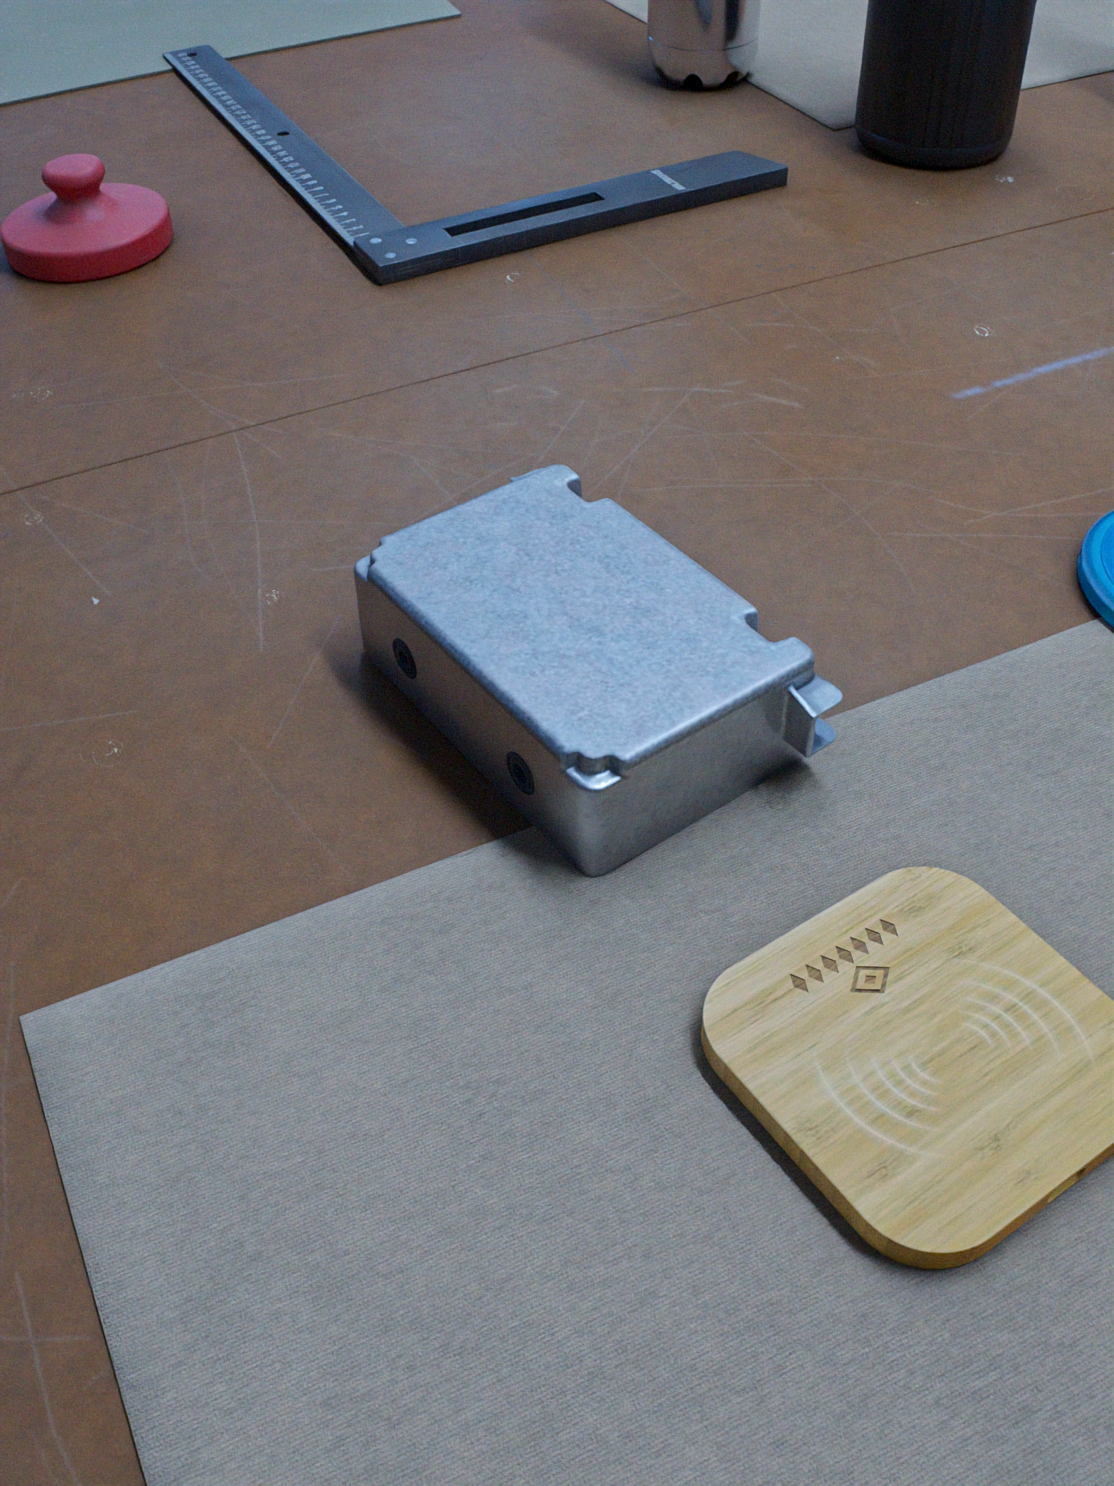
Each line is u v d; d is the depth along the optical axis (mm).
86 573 552
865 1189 349
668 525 566
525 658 442
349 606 534
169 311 704
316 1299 342
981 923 407
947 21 747
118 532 571
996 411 623
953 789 459
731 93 899
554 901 429
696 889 432
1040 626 518
